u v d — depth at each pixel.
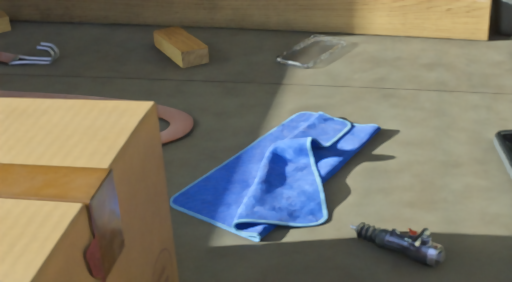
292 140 1.006
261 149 1.047
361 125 1.090
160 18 1.528
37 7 1.589
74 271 0.512
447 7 1.368
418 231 0.861
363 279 0.789
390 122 1.107
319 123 1.096
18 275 0.459
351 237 0.857
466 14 1.365
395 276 0.791
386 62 1.311
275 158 0.999
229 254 0.839
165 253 0.722
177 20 1.520
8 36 1.535
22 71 1.357
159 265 0.705
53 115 0.661
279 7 1.452
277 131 1.092
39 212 0.522
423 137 1.061
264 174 0.958
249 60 1.347
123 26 1.549
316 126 1.089
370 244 0.843
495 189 0.931
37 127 0.642
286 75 1.279
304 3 1.435
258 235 0.854
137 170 0.635
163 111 1.165
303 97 1.198
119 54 1.407
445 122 1.099
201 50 1.331
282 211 0.896
